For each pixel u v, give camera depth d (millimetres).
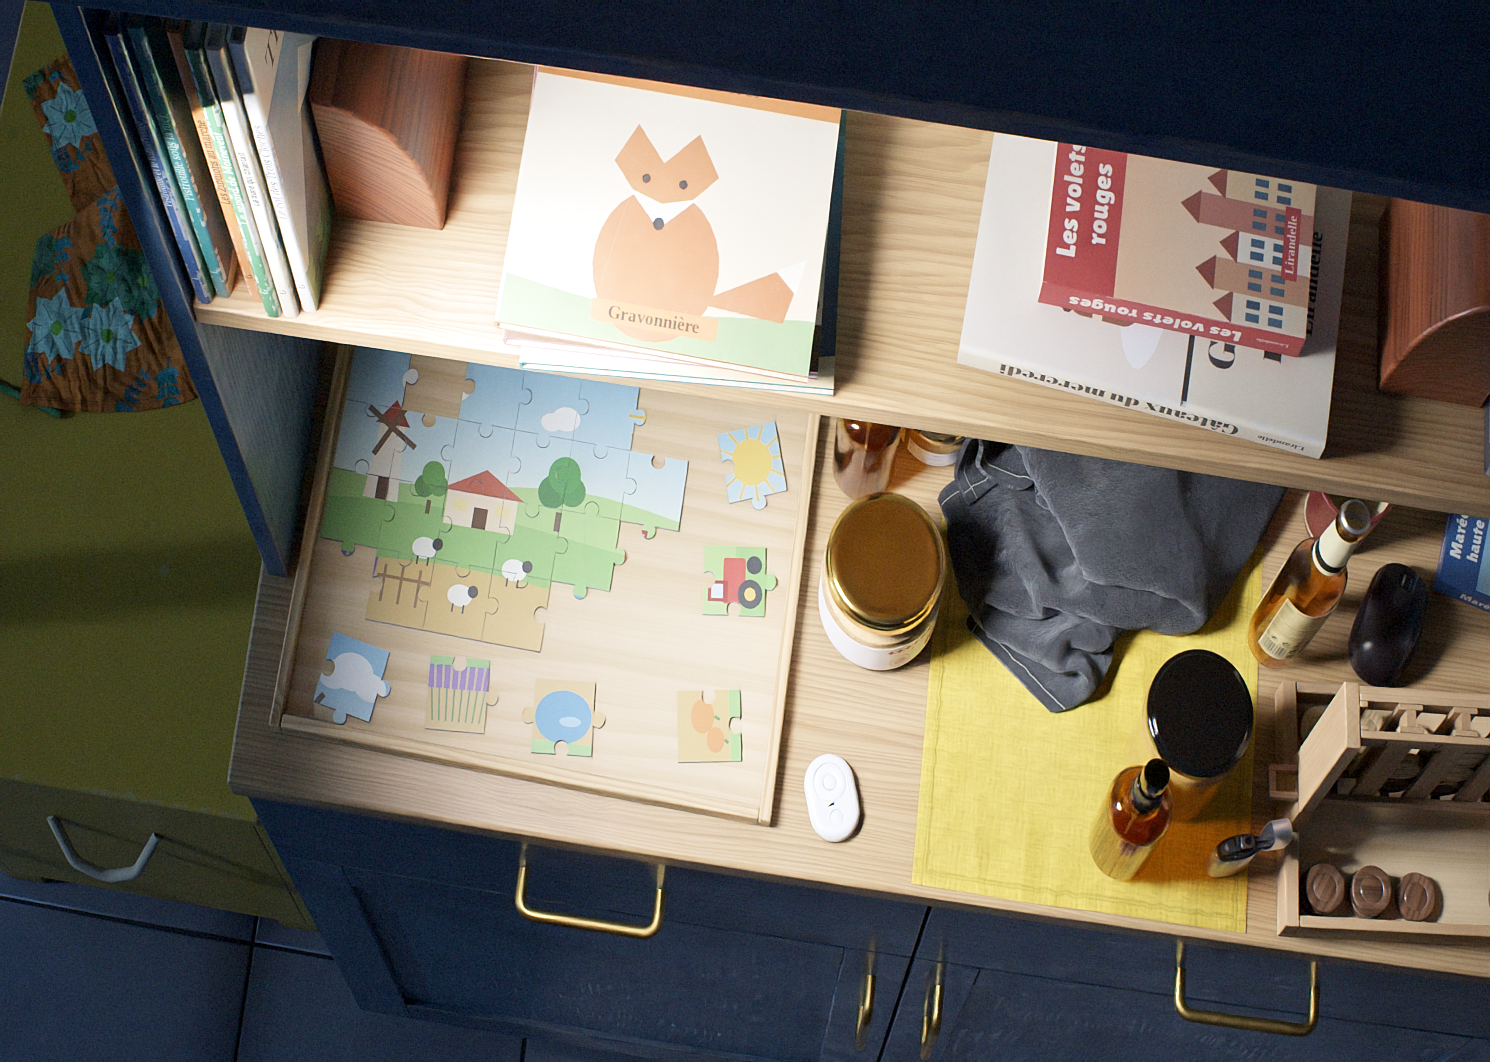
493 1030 2691
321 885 2239
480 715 1989
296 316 1619
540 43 1261
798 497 2049
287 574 2023
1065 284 1580
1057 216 1594
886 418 1616
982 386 1611
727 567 2028
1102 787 1983
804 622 2022
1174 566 1985
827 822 1962
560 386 2072
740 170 1621
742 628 2016
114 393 2495
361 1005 2685
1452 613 2030
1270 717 2003
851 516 1946
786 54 1260
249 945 2802
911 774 1986
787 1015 2448
